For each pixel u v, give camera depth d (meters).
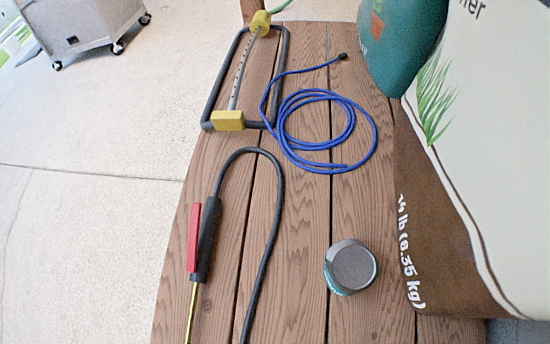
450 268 0.188
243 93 0.493
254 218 0.356
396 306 0.276
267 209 0.362
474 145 0.149
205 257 0.308
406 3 0.289
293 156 0.400
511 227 0.107
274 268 0.317
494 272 0.119
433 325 0.255
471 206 0.156
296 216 0.353
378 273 0.272
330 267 0.272
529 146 0.095
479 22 0.135
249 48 0.476
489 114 0.133
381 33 0.403
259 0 0.600
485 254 0.133
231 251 0.332
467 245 0.160
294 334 0.270
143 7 1.015
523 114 0.101
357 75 0.503
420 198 0.259
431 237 0.227
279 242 0.335
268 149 0.416
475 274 0.141
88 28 0.814
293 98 0.475
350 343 0.258
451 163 0.184
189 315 0.270
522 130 0.101
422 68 0.283
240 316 0.285
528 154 0.096
